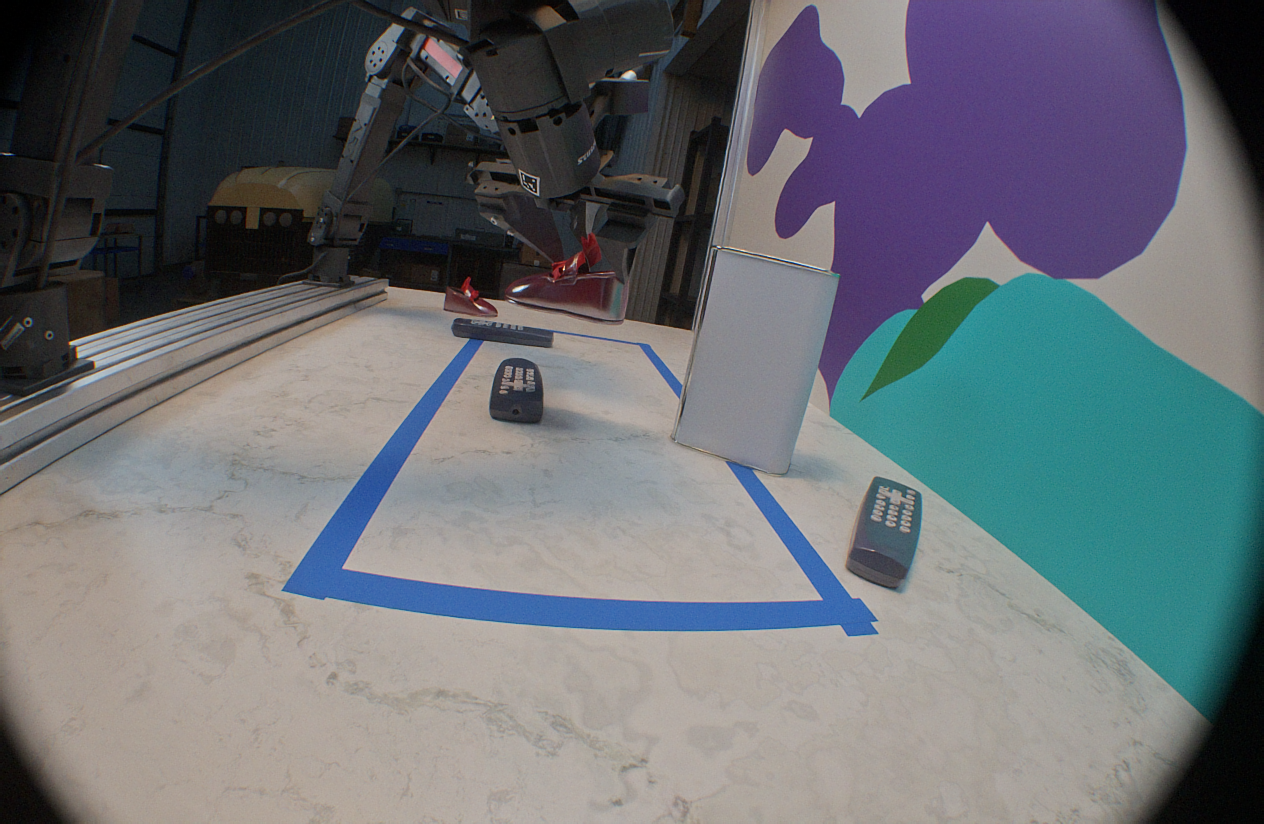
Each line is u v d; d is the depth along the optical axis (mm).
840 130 660
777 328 386
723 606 236
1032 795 120
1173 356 203
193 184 6211
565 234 7617
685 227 4052
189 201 6209
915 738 157
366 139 600
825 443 528
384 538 237
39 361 198
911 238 504
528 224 370
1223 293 164
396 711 144
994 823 112
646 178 313
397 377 484
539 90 242
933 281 466
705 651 203
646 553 273
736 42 2819
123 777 81
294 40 5868
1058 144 293
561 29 217
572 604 220
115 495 196
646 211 303
